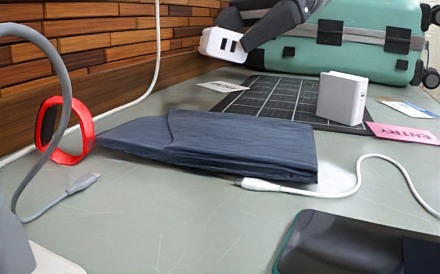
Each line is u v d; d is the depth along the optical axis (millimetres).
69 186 252
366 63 699
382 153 336
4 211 74
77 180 247
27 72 332
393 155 331
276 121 377
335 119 428
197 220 218
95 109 428
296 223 200
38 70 347
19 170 272
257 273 171
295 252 174
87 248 183
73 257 174
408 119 467
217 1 822
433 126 438
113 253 181
